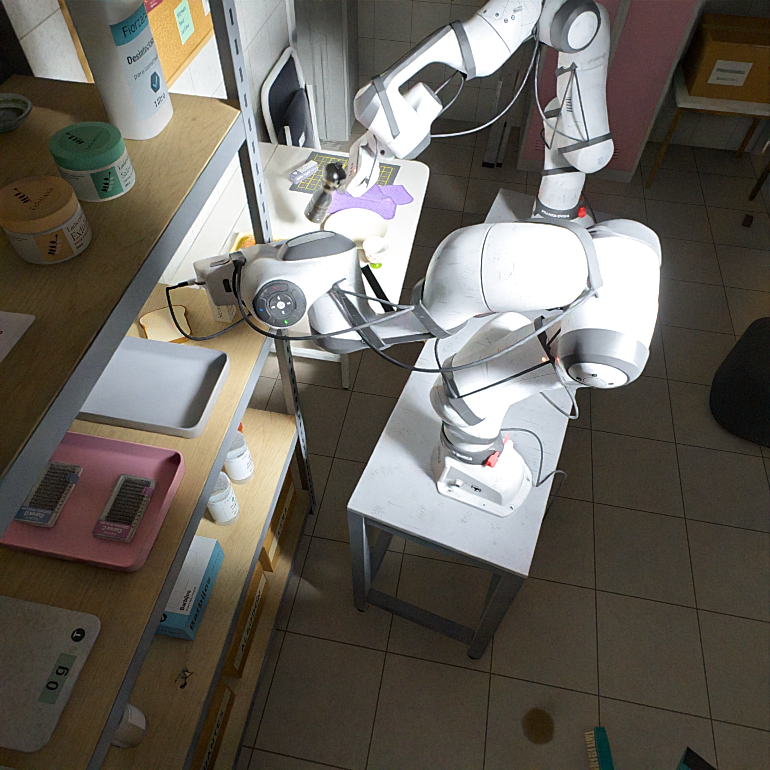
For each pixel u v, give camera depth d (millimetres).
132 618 861
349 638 1752
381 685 1677
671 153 3334
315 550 1912
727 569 1895
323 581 1852
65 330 626
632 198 3076
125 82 779
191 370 1134
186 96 923
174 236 755
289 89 2209
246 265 879
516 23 1200
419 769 1558
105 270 683
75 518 949
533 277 687
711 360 2420
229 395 1104
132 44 758
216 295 925
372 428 2198
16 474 537
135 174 797
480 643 1589
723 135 3306
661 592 1847
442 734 1607
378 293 912
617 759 1579
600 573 1881
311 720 1623
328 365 2376
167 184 784
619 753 1587
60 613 846
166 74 1399
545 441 1364
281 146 1985
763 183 3171
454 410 980
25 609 849
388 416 2231
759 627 1789
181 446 1036
